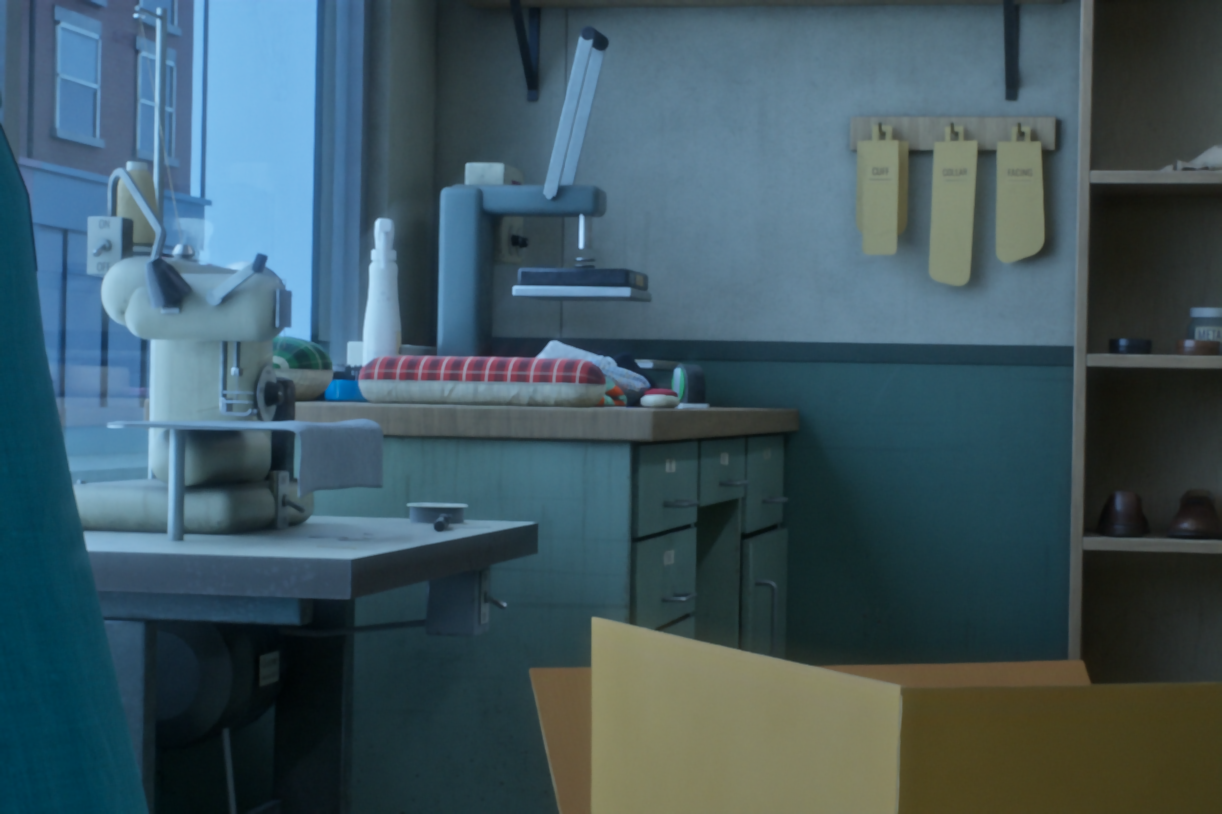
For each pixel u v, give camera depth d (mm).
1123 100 4691
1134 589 4686
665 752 2161
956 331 4757
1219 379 4660
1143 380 4684
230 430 2941
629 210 4866
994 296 4745
